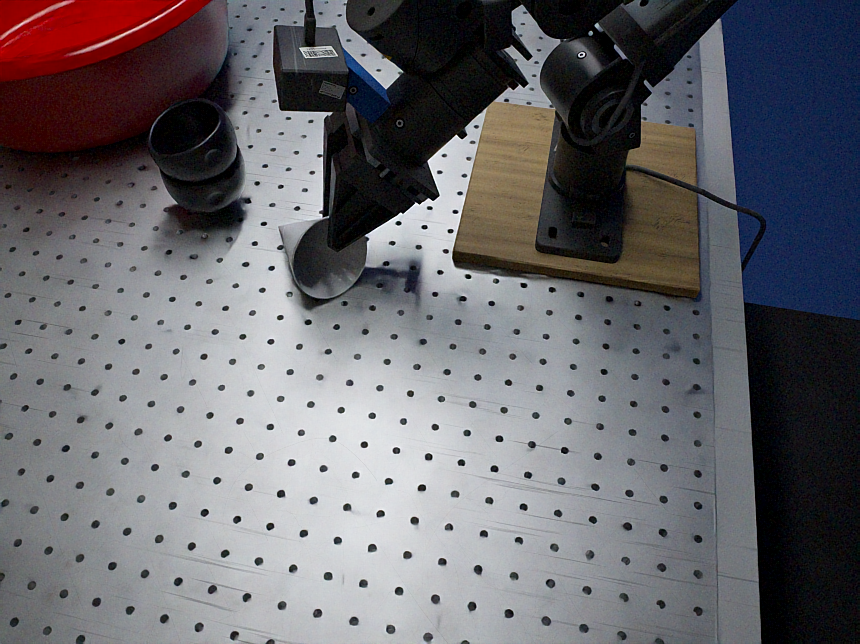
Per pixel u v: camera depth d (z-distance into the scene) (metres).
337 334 0.603
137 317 0.618
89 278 0.639
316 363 0.587
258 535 0.504
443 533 0.505
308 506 0.517
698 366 0.584
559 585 0.484
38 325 0.609
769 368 1.639
